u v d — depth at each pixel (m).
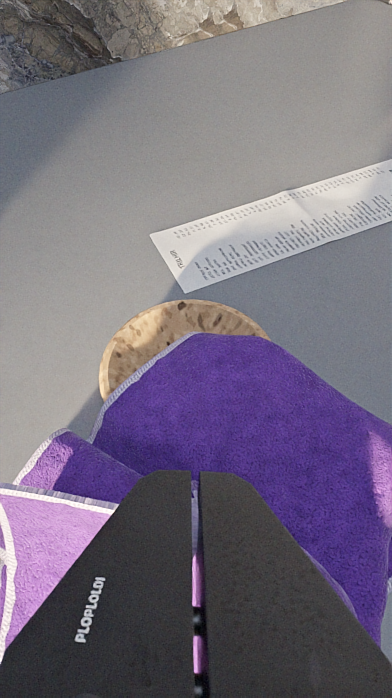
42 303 0.278
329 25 0.513
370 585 0.174
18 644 0.084
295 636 0.088
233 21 0.500
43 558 0.173
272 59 0.466
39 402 0.238
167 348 0.223
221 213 0.324
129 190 0.343
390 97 0.417
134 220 0.322
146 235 0.313
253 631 0.089
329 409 0.206
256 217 0.321
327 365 0.249
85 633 0.086
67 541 0.168
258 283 0.285
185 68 0.458
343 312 0.270
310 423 0.202
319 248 0.303
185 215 0.325
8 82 0.430
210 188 0.342
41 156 0.371
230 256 0.299
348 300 0.276
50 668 0.080
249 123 0.395
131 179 0.351
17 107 0.418
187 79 0.444
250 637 0.087
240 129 0.390
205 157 0.366
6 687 0.076
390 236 0.308
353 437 0.199
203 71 0.453
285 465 0.196
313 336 0.260
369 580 0.174
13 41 0.410
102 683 0.078
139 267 0.295
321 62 0.460
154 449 0.196
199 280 0.287
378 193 0.335
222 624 0.089
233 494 0.128
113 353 0.227
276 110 0.407
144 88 0.435
